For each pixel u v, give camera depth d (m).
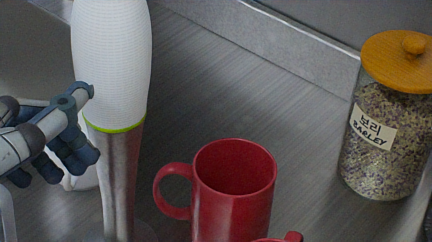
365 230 0.825
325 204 0.849
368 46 0.786
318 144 0.920
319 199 0.854
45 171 0.563
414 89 0.741
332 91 0.988
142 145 0.902
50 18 1.088
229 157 0.793
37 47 1.146
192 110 0.953
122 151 0.645
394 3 0.879
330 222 0.831
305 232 0.818
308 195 0.858
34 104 0.513
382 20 0.901
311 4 0.957
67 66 1.120
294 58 1.001
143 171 0.871
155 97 0.967
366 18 0.915
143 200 0.839
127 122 0.621
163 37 1.061
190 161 0.887
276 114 0.956
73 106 0.507
